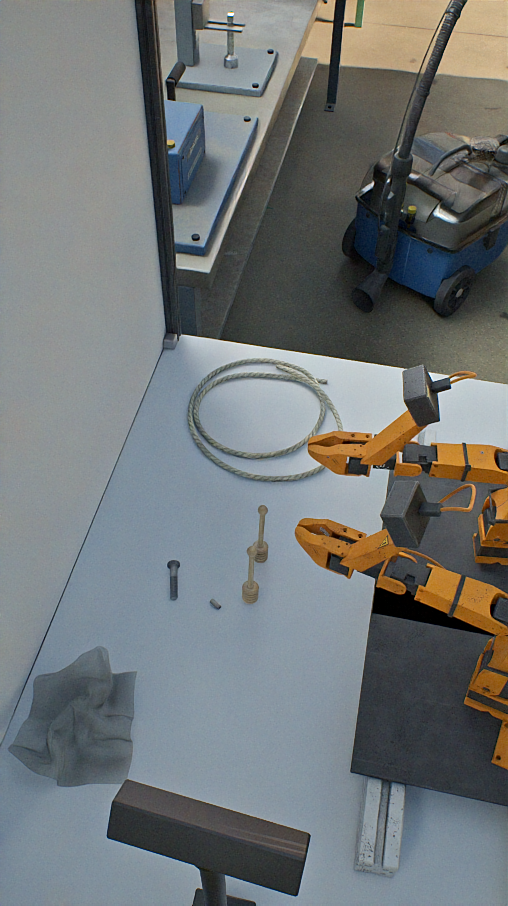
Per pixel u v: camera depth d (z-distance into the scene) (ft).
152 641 3.144
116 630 3.172
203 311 7.364
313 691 3.022
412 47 12.217
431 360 7.862
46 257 2.565
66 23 2.423
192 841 1.607
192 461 3.722
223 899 2.051
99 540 3.440
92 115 2.741
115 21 2.802
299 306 8.352
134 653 3.111
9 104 2.163
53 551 3.085
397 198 7.445
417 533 2.223
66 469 3.074
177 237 4.616
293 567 3.366
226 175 5.033
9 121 2.179
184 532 3.471
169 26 6.543
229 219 4.848
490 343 8.028
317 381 4.037
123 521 3.504
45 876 2.612
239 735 2.913
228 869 1.603
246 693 3.014
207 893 1.959
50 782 2.800
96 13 2.630
